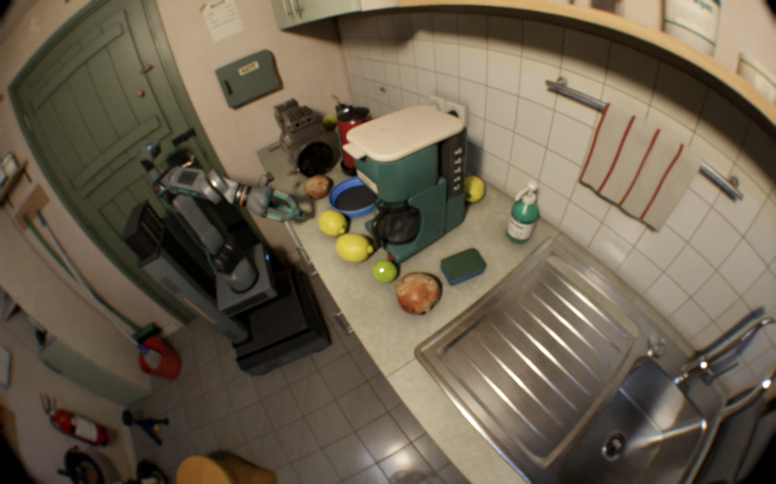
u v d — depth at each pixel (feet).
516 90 1.926
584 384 1.302
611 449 1.165
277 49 3.458
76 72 1.499
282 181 3.394
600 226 1.810
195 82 3.006
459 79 2.400
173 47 2.468
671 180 0.991
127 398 3.366
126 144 2.684
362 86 4.146
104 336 3.261
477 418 1.319
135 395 3.497
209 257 3.073
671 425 0.935
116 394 3.110
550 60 1.501
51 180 1.870
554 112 1.730
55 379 1.644
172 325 4.931
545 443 1.109
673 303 1.286
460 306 1.901
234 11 2.687
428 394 1.491
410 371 1.617
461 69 2.300
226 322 3.556
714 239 0.853
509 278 1.981
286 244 5.836
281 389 4.142
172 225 4.005
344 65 4.254
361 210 2.620
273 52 3.454
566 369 1.412
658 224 1.173
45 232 2.029
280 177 3.475
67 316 2.343
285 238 5.729
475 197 2.496
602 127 1.299
